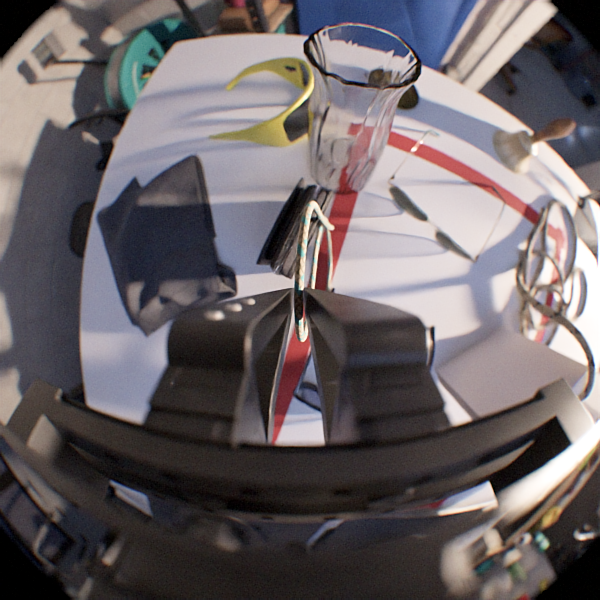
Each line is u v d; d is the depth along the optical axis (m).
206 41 0.264
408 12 0.341
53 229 0.789
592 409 0.172
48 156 0.568
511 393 0.179
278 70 0.245
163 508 0.362
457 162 0.274
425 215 0.244
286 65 0.229
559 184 0.252
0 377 0.456
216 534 0.298
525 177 0.262
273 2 0.401
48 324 0.872
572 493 0.294
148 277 0.299
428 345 0.050
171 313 0.317
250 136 0.252
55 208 0.758
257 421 0.059
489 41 0.315
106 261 0.328
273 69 0.243
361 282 0.305
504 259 0.285
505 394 0.184
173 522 0.370
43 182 0.609
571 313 0.280
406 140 0.276
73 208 0.894
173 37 0.500
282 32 0.590
